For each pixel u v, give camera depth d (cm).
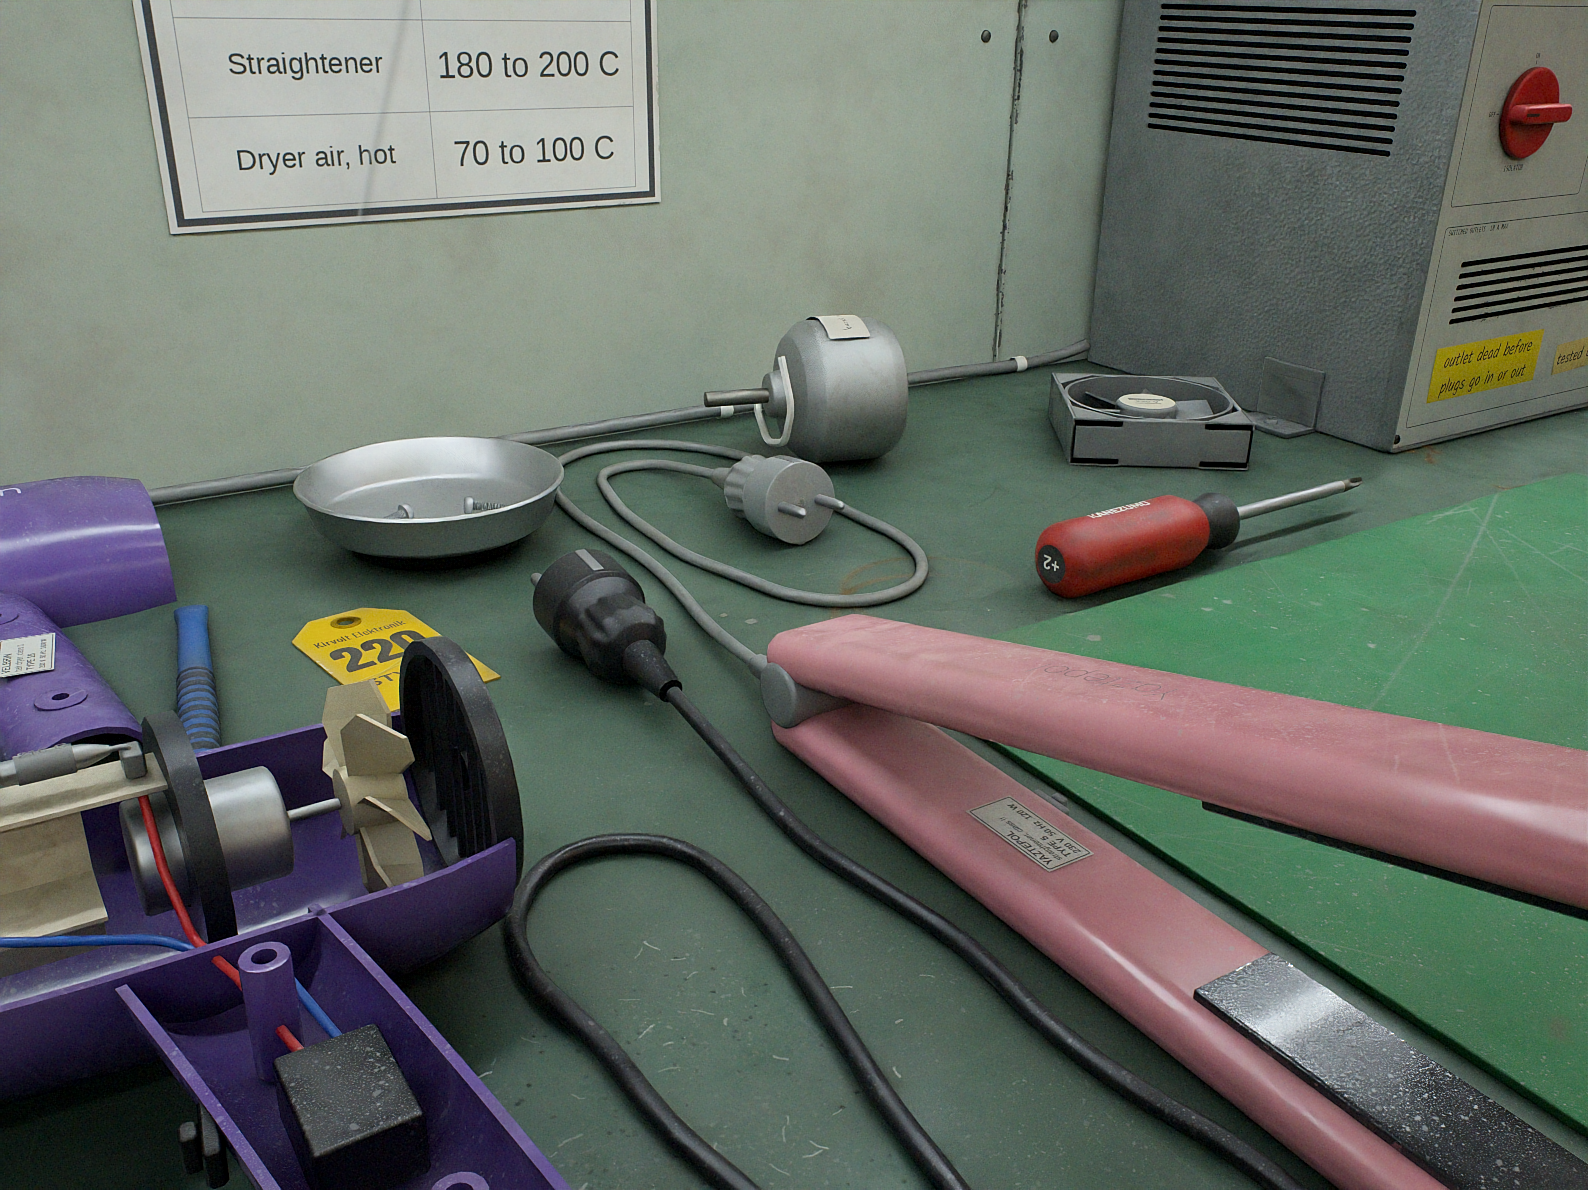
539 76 67.4
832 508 60.0
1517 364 79.5
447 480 64.8
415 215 66.5
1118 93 85.9
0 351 59.2
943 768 40.8
